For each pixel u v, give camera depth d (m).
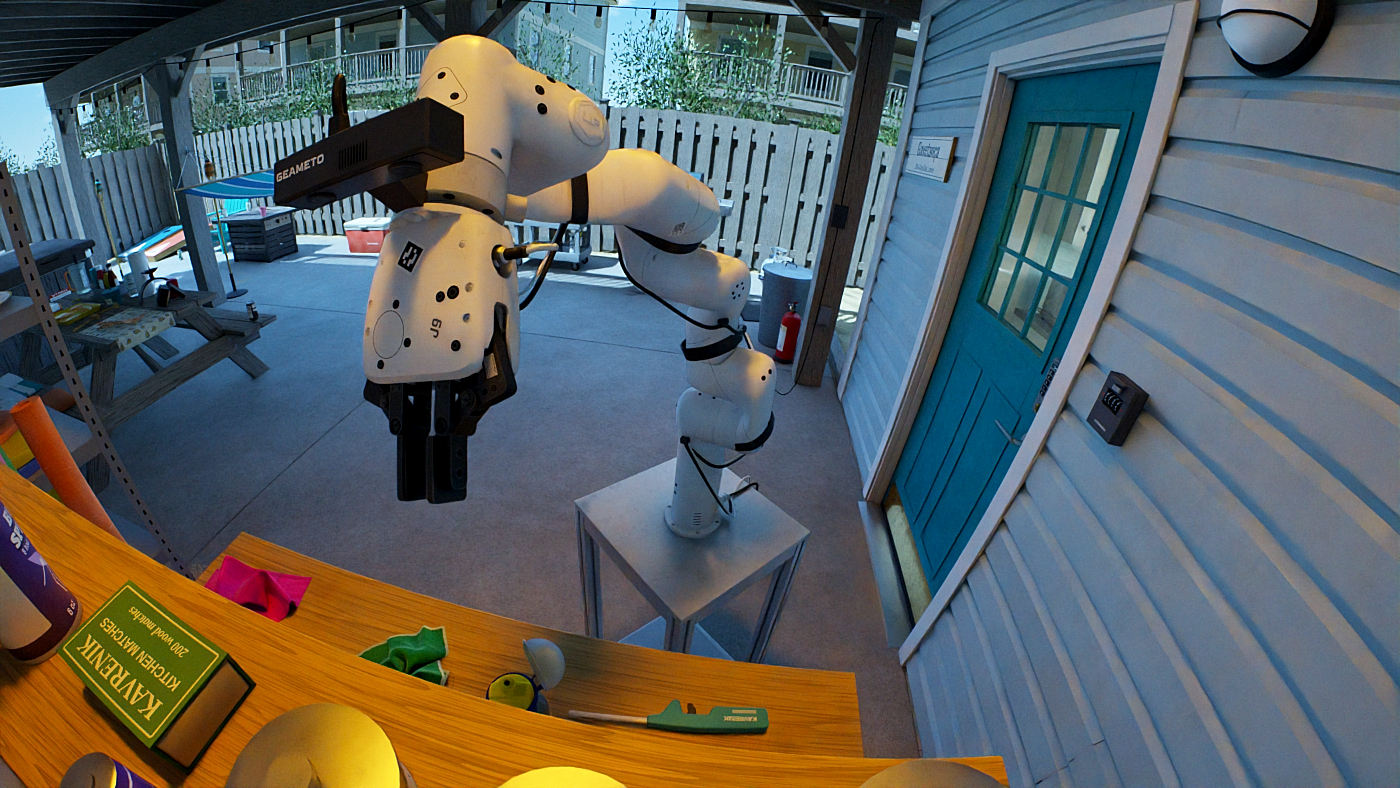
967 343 1.711
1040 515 1.069
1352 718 0.263
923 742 1.332
